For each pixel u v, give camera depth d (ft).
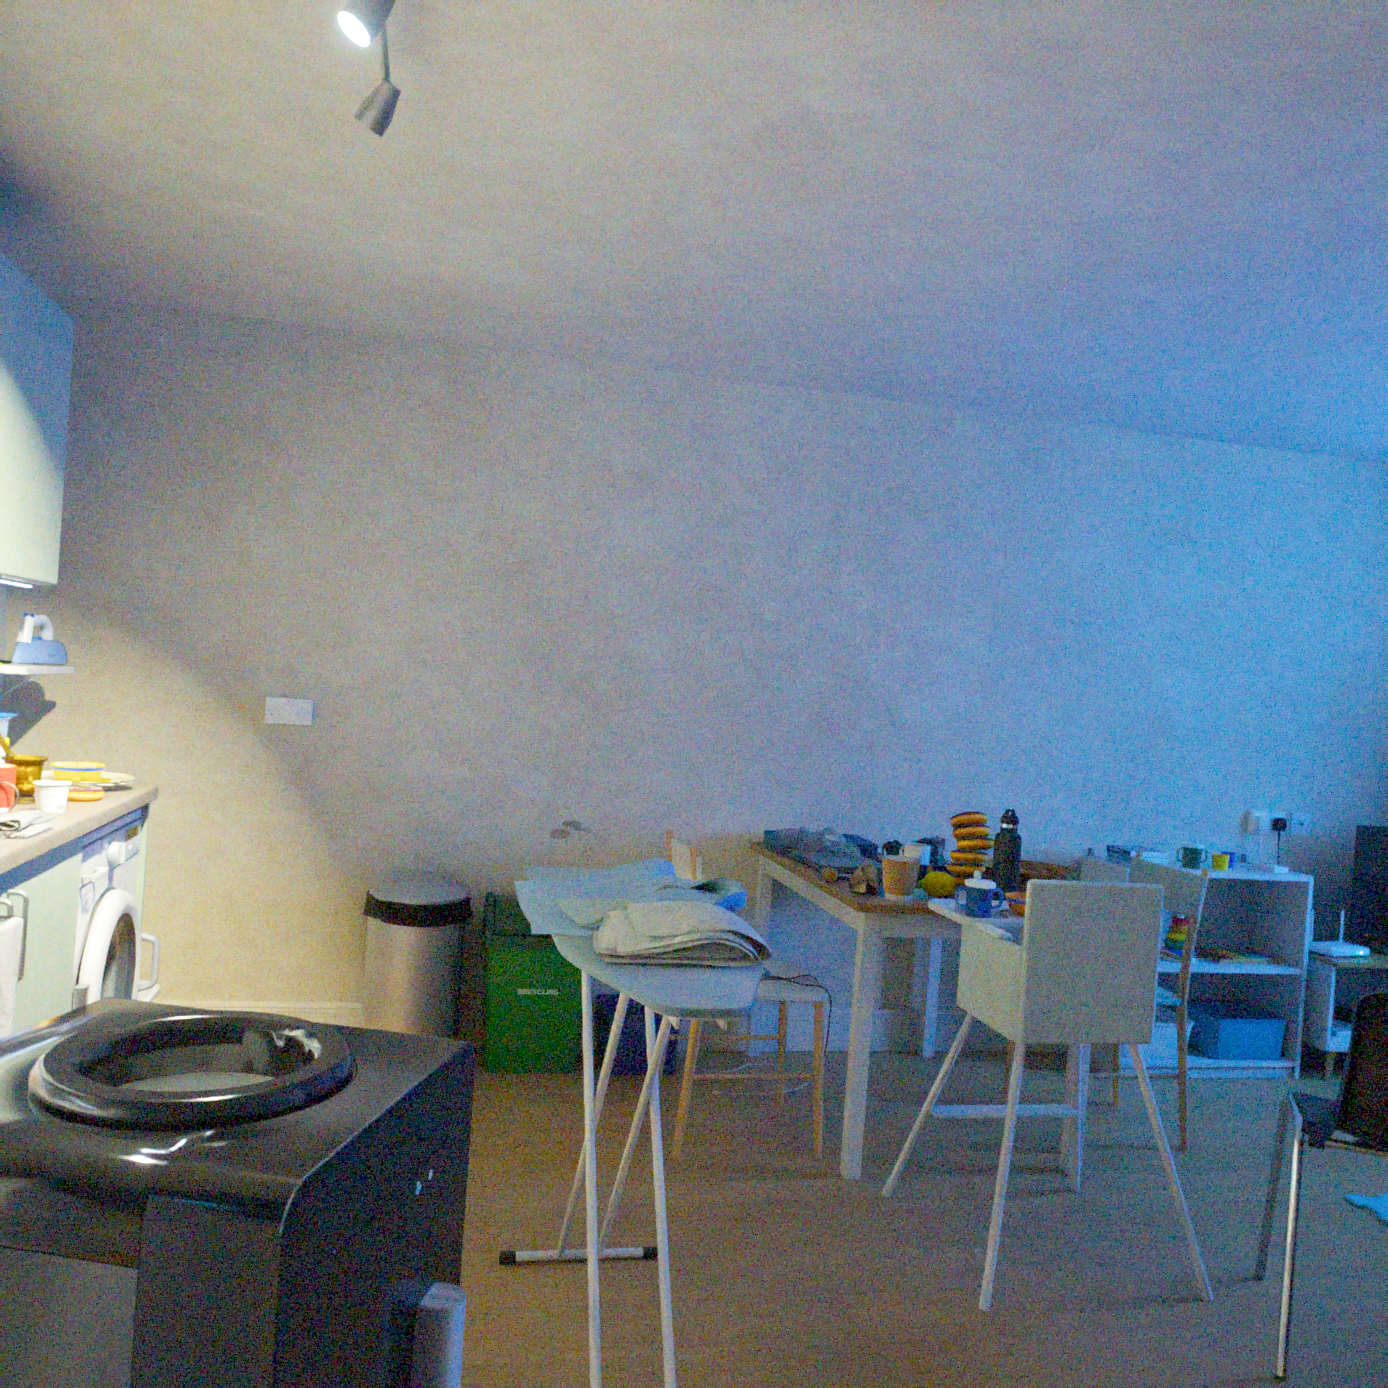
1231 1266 9.159
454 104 7.366
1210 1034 14.043
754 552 13.645
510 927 12.314
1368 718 15.455
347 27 5.719
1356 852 14.729
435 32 6.541
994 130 7.205
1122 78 6.510
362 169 8.445
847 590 13.895
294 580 12.579
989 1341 7.836
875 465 13.933
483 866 13.070
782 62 6.596
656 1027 12.589
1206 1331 8.162
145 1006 3.047
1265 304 9.871
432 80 7.082
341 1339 2.304
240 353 12.413
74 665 12.142
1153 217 8.302
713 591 13.552
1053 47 6.253
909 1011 14.118
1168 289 9.684
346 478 12.668
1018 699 14.391
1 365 8.598
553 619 13.172
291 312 12.118
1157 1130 8.837
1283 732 15.188
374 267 10.542
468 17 6.366
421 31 6.541
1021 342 11.380
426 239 9.751
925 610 14.108
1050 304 10.247
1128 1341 7.960
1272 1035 14.124
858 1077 10.286
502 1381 7.015
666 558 13.427
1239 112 6.785
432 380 12.835
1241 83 6.474
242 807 12.520
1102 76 6.504
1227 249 8.774
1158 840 14.841
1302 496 15.169
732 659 13.618
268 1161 2.173
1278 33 5.980
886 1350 7.641
